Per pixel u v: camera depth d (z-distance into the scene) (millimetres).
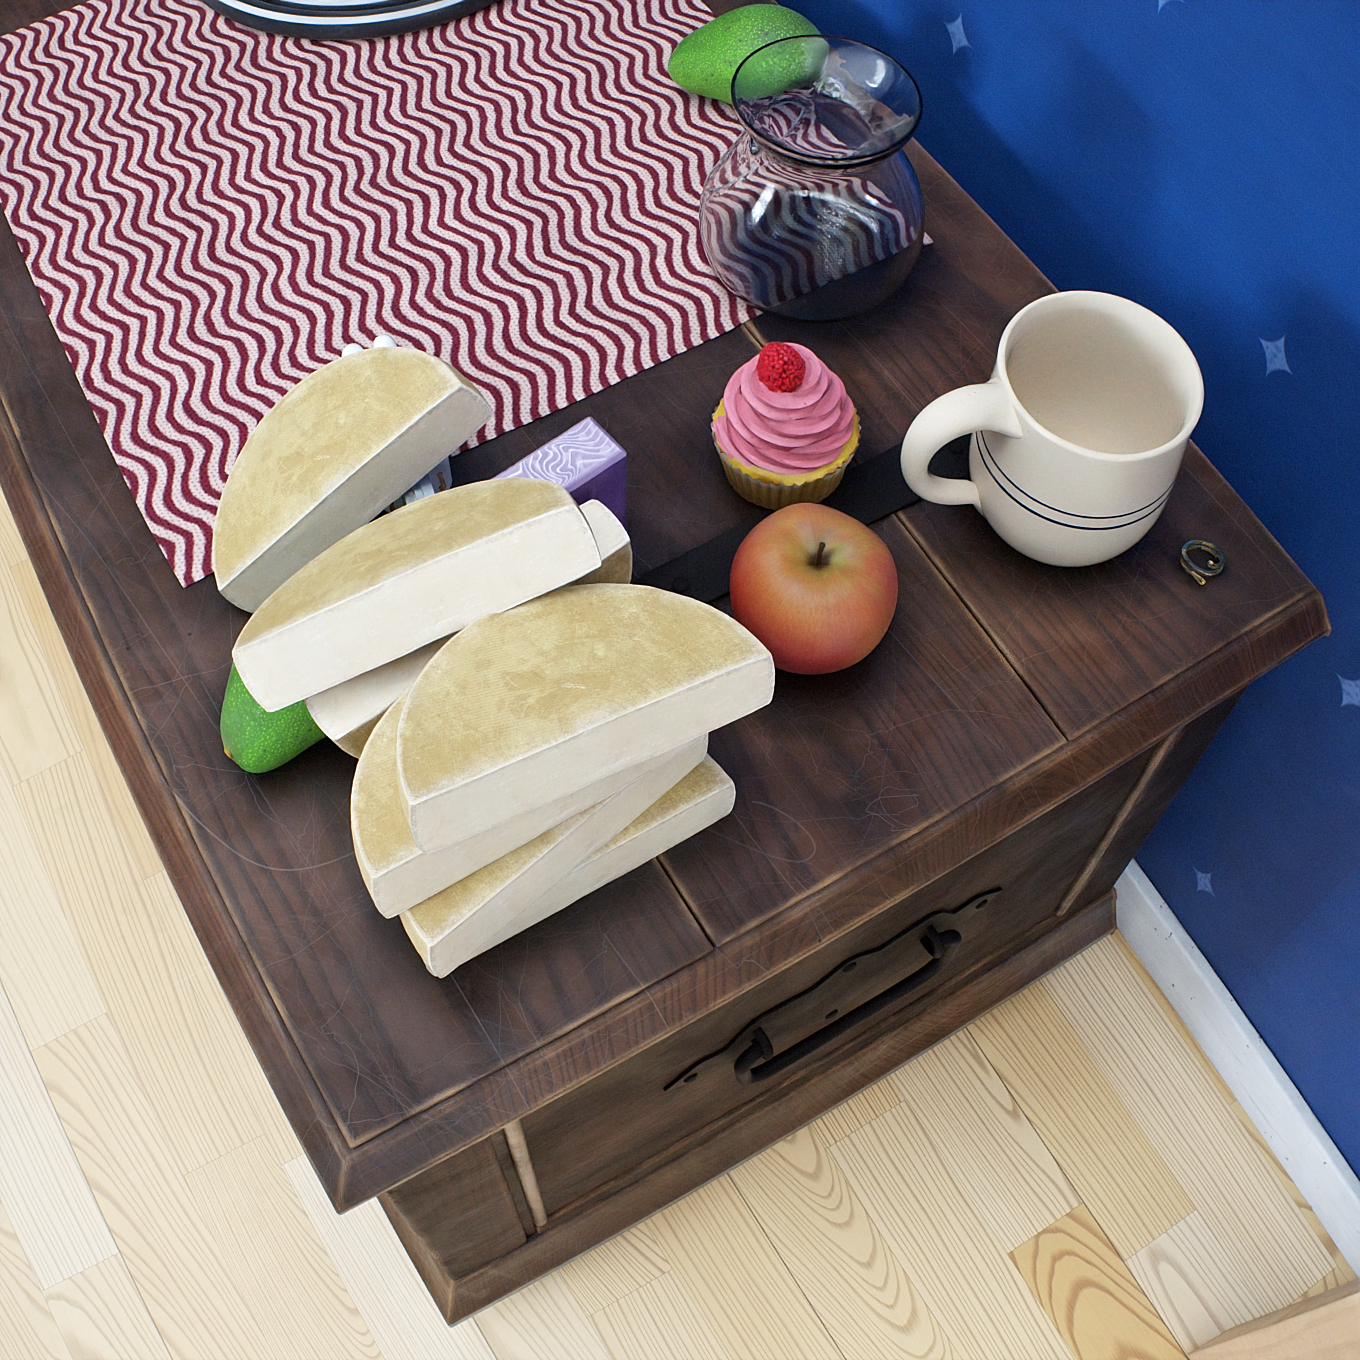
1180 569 728
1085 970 1164
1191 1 683
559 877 617
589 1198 931
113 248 809
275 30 882
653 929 644
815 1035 850
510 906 601
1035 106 834
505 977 633
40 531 731
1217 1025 1097
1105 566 728
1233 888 1024
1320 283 703
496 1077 616
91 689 700
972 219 828
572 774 566
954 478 745
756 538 660
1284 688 878
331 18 874
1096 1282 1056
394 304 791
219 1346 1024
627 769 602
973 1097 1120
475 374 770
